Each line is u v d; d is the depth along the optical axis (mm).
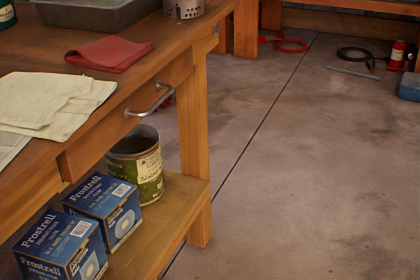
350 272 1370
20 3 1146
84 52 784
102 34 917
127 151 1294
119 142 1267
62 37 910
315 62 2699
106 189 1095
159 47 845
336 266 1393
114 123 738
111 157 1145
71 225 963
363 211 1599
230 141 2012
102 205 1046
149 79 816
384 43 2931
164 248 1088
